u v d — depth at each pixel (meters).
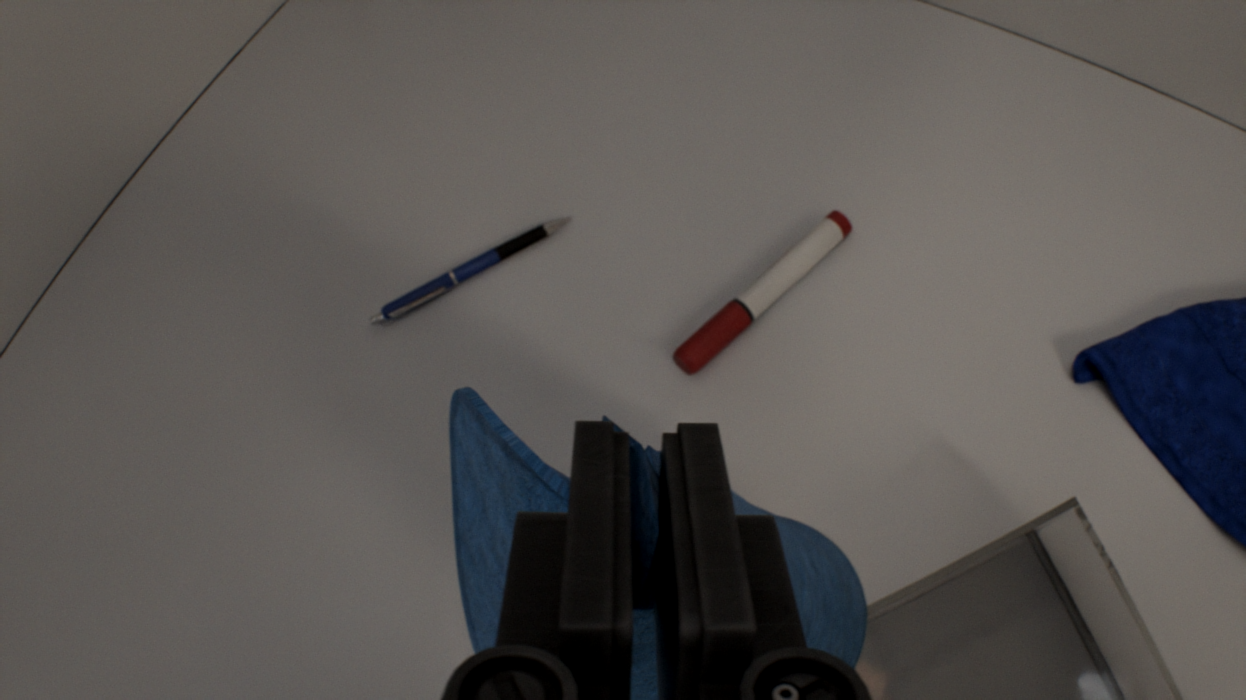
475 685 0.076
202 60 0.636
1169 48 0.496
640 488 0.109
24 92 0.500
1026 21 0.552
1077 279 0.477
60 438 0.523
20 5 0.467
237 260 0.566
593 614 0.079
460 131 0.587
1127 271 0.475
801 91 0.564
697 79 0.580
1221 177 0.494
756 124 0.556
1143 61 0.519
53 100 0.525
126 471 0.505
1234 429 0.412
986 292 0.481
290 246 0.564
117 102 0.579
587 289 0.517
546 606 0.090
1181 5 0.463
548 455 0.474
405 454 0.485
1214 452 0.414
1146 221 0.487
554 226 0.532
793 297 0.497
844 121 0.549
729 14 0.605
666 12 0.614
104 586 0.471
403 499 0.473
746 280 0.506
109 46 0.550
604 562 0.085
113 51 0.555
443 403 0.496
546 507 0.141
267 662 0.440
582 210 0.543
